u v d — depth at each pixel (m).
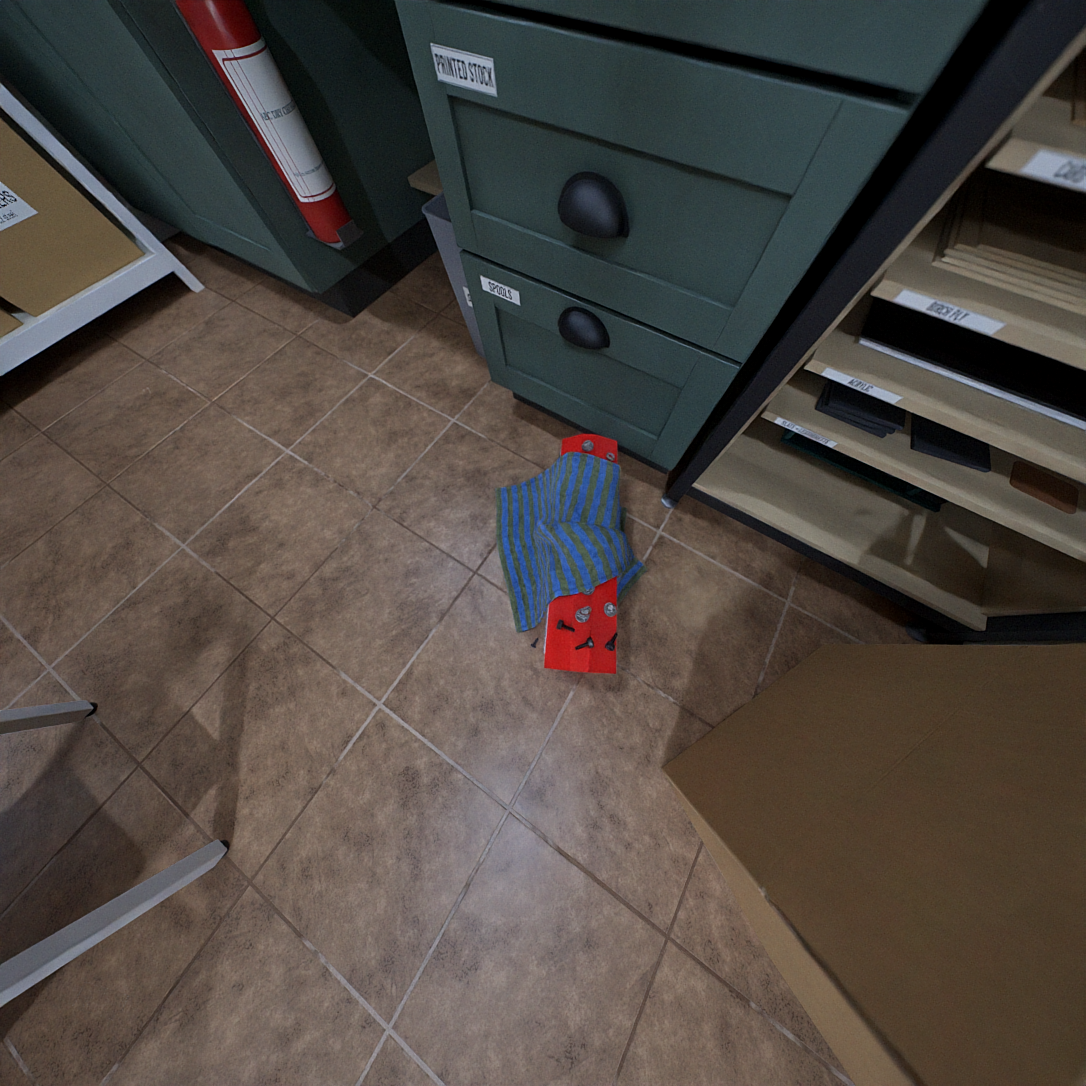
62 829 0.489
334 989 0.427
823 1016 0.282
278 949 0.441
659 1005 0.421
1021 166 0.183
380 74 0.680
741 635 0.587
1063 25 0.145
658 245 0.320
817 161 0.222
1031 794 0.212
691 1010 0.419
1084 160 0.171
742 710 0.531
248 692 0.555
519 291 0.450
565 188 0.316
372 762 0.518
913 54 0.175
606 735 0.531
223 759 0.520
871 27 0.175
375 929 0.448
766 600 0.609
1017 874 0.183
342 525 0.667
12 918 0.453
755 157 0.236
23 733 0.534
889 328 0.324
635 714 0.541
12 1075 0.401
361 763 0.518
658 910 0.454
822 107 0.204
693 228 0.294
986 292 0.244
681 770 0.475
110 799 0.502
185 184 0.696
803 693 0.476
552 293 0.424
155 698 0.552
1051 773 0.216
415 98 0.753
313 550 0.648
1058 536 0.333
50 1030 0.414
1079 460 0.278
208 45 0.457
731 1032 0.412
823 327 0.287
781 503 0.555
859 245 0.235
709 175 0.261
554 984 0.428
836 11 0.176
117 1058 0.406
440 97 0.311
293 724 0.538
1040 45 0.151
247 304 0.915
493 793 0.503
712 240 0.294
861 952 0.194
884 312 0.333
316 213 0.640
